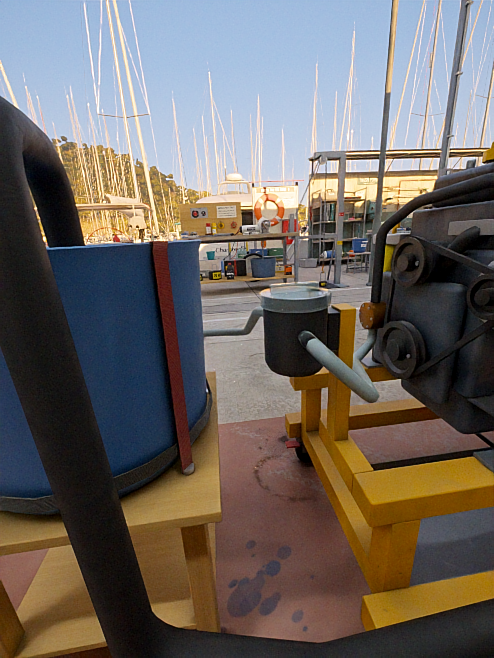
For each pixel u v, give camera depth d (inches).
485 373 20.63
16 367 8.23
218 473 18.85
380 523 17.59
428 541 29.41
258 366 71.11
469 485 17.90
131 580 10.98
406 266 22.29
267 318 18.62
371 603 19.01
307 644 13.58
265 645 13.02
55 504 15.13
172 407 17.91
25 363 8.17
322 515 32.83
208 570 19.14
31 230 8.09
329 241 264.17
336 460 22.02
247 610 24.85
